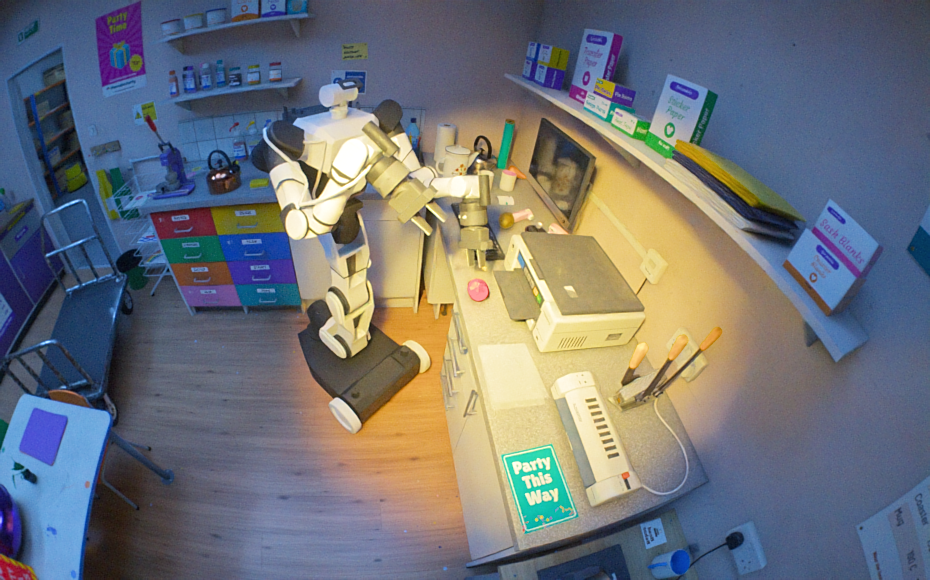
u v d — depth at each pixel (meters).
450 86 1.857
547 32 1.551
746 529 0.530
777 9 0.374
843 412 0.367
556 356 1.022
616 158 1.179
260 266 1.859
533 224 1.598
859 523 0.238
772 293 0.590
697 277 0.843
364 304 1.574
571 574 0.610
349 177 0.735
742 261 0.680
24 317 1.450
